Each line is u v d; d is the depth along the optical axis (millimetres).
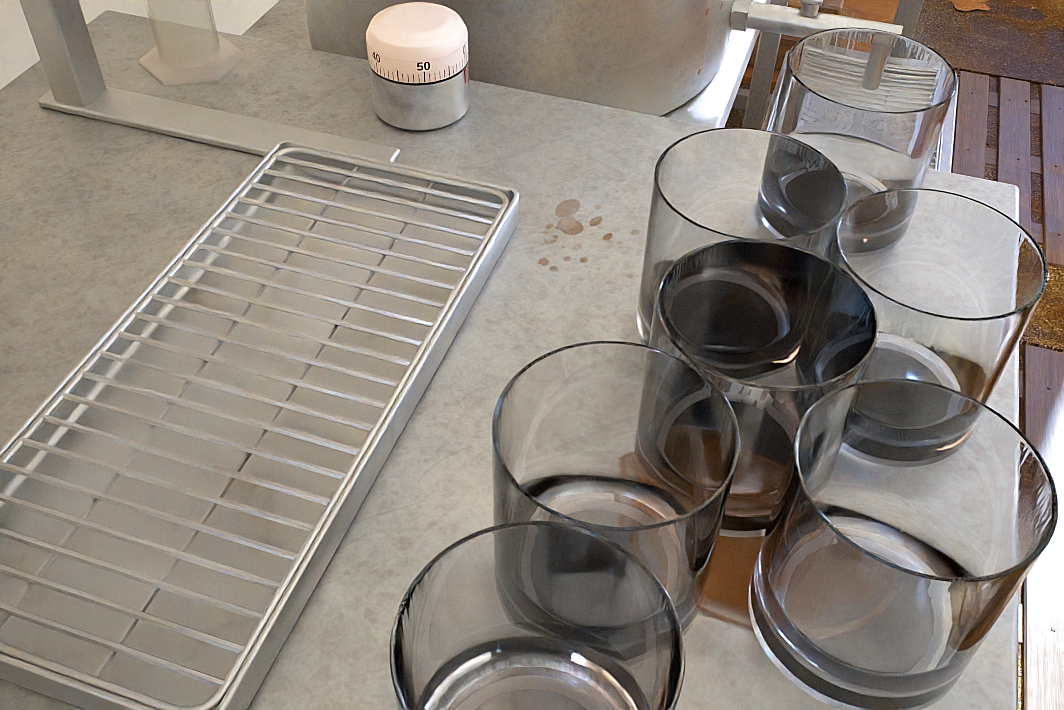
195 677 365
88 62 642
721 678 390
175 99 668
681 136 646
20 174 608
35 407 480
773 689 387
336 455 459
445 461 461
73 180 605
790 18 847
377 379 467
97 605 404
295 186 599
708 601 412
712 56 853
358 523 437
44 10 605
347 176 581
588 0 732
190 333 512
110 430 467
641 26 764
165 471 451
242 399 482
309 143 624
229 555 421
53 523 431
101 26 734
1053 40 2412
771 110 1471
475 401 487
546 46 751
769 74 1591
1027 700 1257
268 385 488
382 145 624
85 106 650
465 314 520
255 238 536
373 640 399
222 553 422
